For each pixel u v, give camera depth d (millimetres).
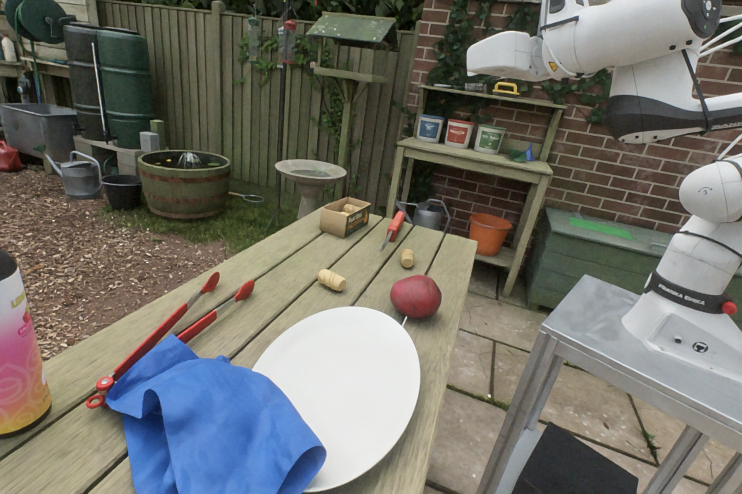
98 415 381
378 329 556
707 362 716
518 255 2242
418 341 565
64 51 3435
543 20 526
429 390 476
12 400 335
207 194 2695
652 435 1462
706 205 625
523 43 555
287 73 2908
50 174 3295
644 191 2271
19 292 321
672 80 484
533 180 2088
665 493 995
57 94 3910
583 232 2062
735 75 1960
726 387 672
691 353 727
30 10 2984
